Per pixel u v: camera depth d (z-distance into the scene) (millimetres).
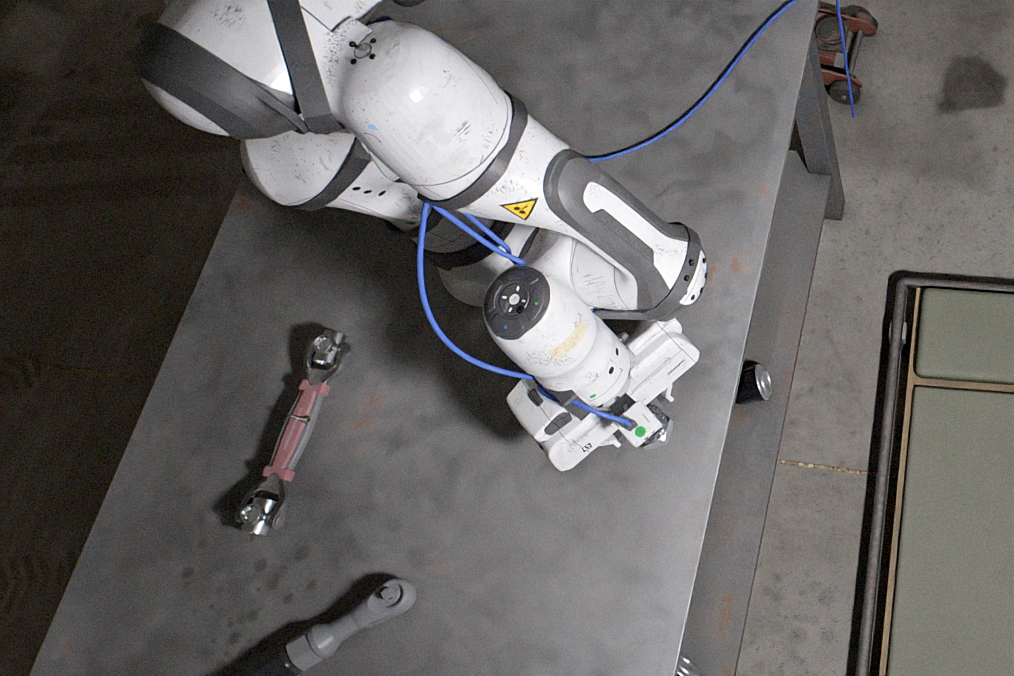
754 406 2042
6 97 2506
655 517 1348
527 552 1329
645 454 1377
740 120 1565
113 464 2191
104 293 2327
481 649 1285
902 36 2616
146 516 1337
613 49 1607
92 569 1312
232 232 1484
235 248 1475
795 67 1601
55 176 2433
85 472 2184
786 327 2104
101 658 1274
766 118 1567
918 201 2449
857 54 2553
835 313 2342
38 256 2359
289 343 1425
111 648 1278
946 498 2096
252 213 1495
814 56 1881
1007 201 2453
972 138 2513
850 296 2358
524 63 1595
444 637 1289
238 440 1375
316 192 1136
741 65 1600
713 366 1423
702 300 1458
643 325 1443
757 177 1530
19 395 2241
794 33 1623
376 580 1313
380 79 840
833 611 2108
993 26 2632
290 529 1334
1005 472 2118
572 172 983
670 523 1345
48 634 1283
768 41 1617
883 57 2593
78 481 2177
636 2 1639
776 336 2096
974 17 2641
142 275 2347
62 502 2160
